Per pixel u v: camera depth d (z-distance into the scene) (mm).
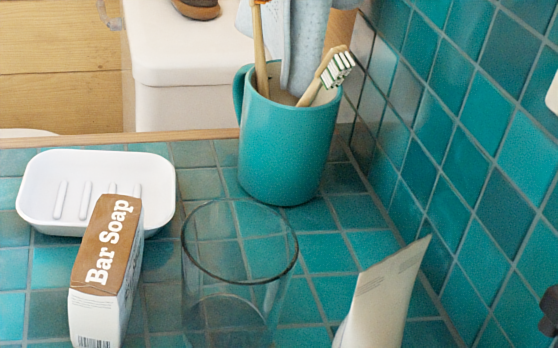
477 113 378
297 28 489
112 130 1372
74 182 530
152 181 528
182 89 749
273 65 512
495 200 364
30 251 476
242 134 504
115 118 1355
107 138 590
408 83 458
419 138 446
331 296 436
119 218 417
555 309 196
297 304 431
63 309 429
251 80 500
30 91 1305
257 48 489
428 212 438
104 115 1349
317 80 423
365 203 513
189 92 753
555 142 317
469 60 386
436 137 424
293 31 493
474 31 377
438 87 419
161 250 473
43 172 534
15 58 1260
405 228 471
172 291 441
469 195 389
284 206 511
